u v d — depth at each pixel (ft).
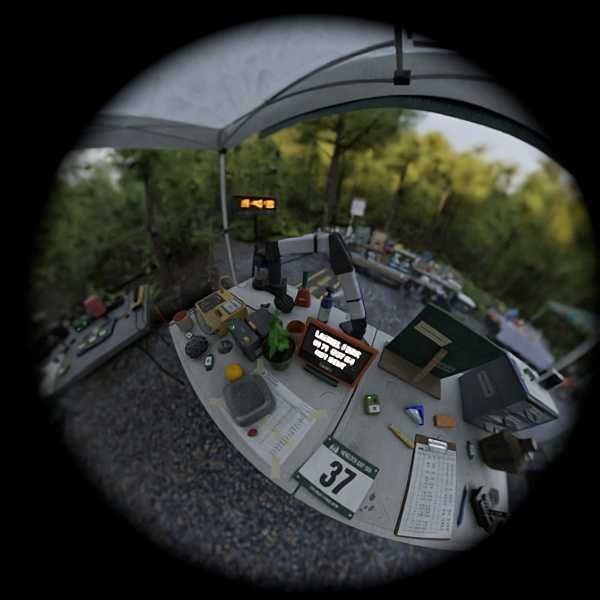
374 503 0.373
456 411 0.945
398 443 0.801
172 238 6.347
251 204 3.771
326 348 1.348
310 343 1.420
